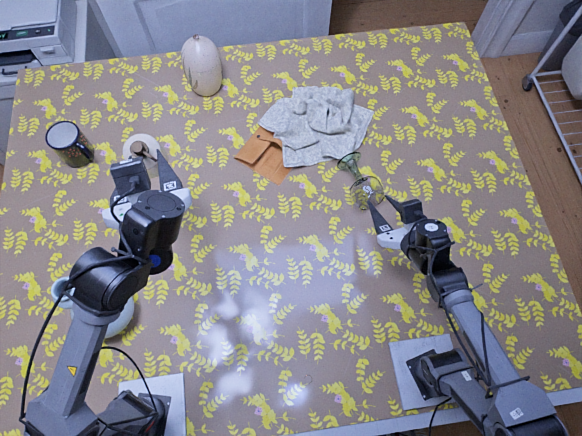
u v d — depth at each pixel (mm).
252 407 1003
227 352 1051
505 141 1289
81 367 530
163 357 1046
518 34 2296
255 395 1014
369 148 1278
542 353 1051
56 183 1231
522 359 1046
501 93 2315
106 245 1158
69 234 1171
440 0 2586
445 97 1352
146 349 1054
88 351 523
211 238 1167
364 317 1085
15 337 1064
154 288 1113
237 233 1173
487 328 722
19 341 1060
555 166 2140
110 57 1910
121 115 1323
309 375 1028
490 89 1365
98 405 1004
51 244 1159
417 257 866
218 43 1793
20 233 1171
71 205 1204
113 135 1295
